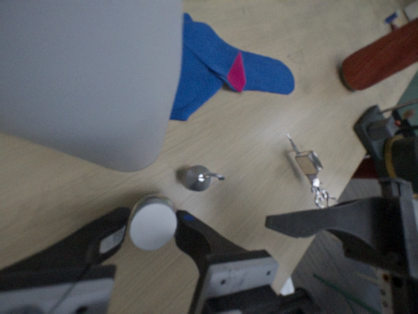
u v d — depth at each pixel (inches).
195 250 4.18
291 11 14.81
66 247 2.61
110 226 3.44
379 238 3.40
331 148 13.32
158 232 3.86
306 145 12.07
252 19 12.27
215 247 3.61
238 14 11.72
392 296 3.45
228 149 9.18
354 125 15.60
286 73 12.55
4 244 5.09
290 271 9.34
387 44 12.82
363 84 15.09
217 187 8.45
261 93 11.15
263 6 13.17
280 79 12.14
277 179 10.26
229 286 2.65
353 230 3.55
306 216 3.86
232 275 2.62
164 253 6.87
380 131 13.95
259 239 8.90
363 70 14.35
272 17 13.40
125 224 3.79
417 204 3.28
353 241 3.81
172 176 7.61
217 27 10.62
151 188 7.14
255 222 9.00
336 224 3.67
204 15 10.36
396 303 3.34
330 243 53.48
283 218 3.94
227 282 2.61
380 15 25.64
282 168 10.62
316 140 12.69
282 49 13.13
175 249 7.07
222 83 9.27
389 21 25.03
